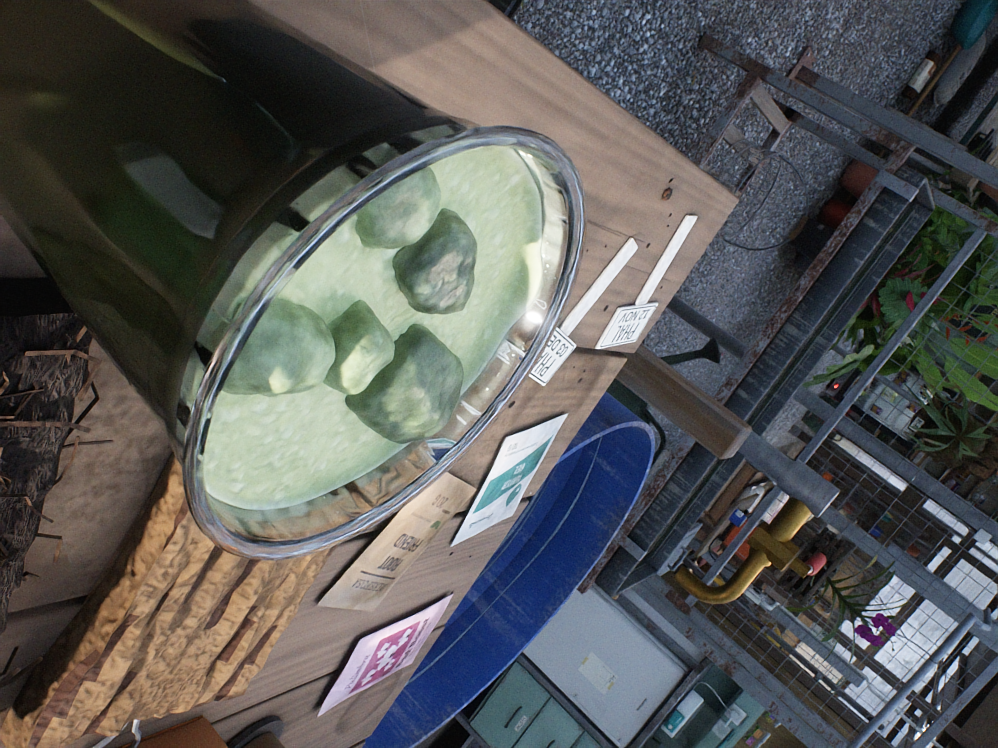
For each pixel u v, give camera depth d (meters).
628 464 1.230
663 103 2.323
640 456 1.194
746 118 2.802
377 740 1.166
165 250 0.142
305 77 0.154
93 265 0.155
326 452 0.187
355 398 0.178
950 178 3.767
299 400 0.168
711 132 2.239
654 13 2.030
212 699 0.448
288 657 0.542
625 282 0.567
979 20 3.853
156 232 0.144
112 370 0.290
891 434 7.517
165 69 0.156
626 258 0.538
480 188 0.168
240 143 0.143
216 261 0.135
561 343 0.545
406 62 0.301
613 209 0.489
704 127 2.612
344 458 0.194
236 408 0.155
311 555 0.429
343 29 0.272
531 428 0.598
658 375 0.909
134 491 0.337
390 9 0.281
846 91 2.778
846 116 2.081
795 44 2.721
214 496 0.165
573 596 4.553
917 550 8.912
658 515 2.316
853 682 4.205
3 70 0.171
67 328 0.242
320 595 0.520
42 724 0.357
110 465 0.318
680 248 0.602
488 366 0.212
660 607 3.072
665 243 0.576
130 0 0.170
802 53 2.798
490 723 4.784
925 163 3.741
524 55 0.346
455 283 0.170
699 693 4.830
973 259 4.067
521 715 4.691
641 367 0.918
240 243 0.133
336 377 0.160
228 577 0.381
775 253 4.009
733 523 4.341
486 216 0.175
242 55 0.158
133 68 0.158
